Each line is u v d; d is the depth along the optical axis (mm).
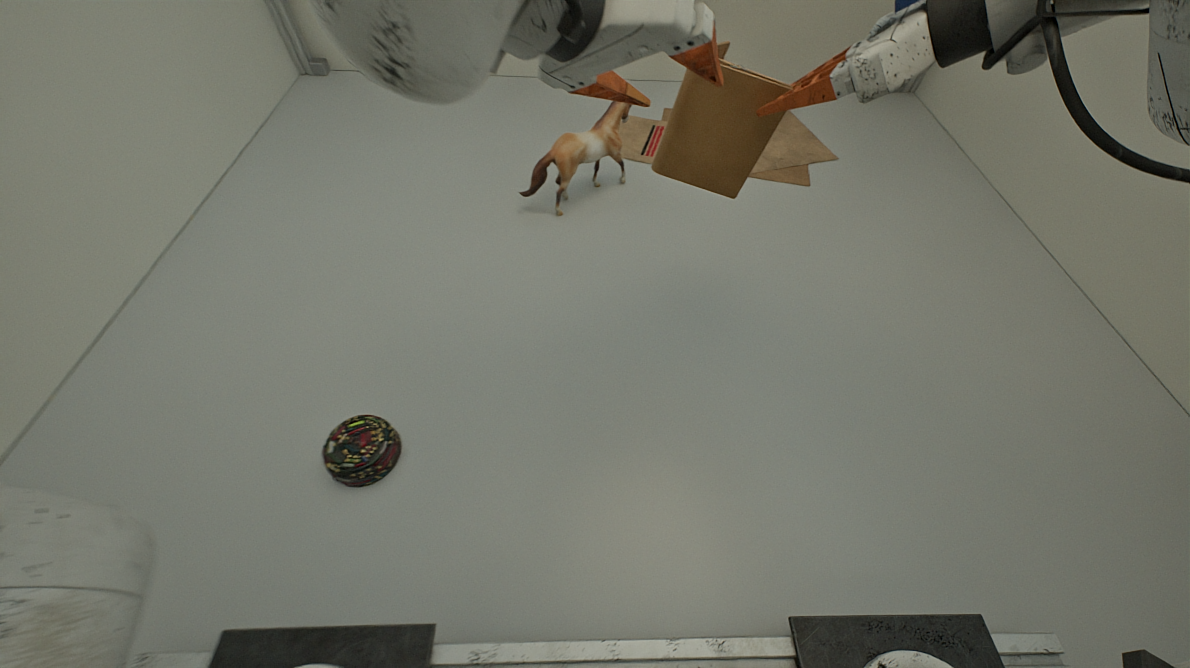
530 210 813
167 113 725
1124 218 690
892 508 529
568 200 833
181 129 750
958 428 592
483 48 183
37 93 556
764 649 411
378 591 461
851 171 920
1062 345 679
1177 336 630
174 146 737
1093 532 522
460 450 549
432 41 168
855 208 851
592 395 600
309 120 952
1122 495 549
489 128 962
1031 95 833
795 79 1117
